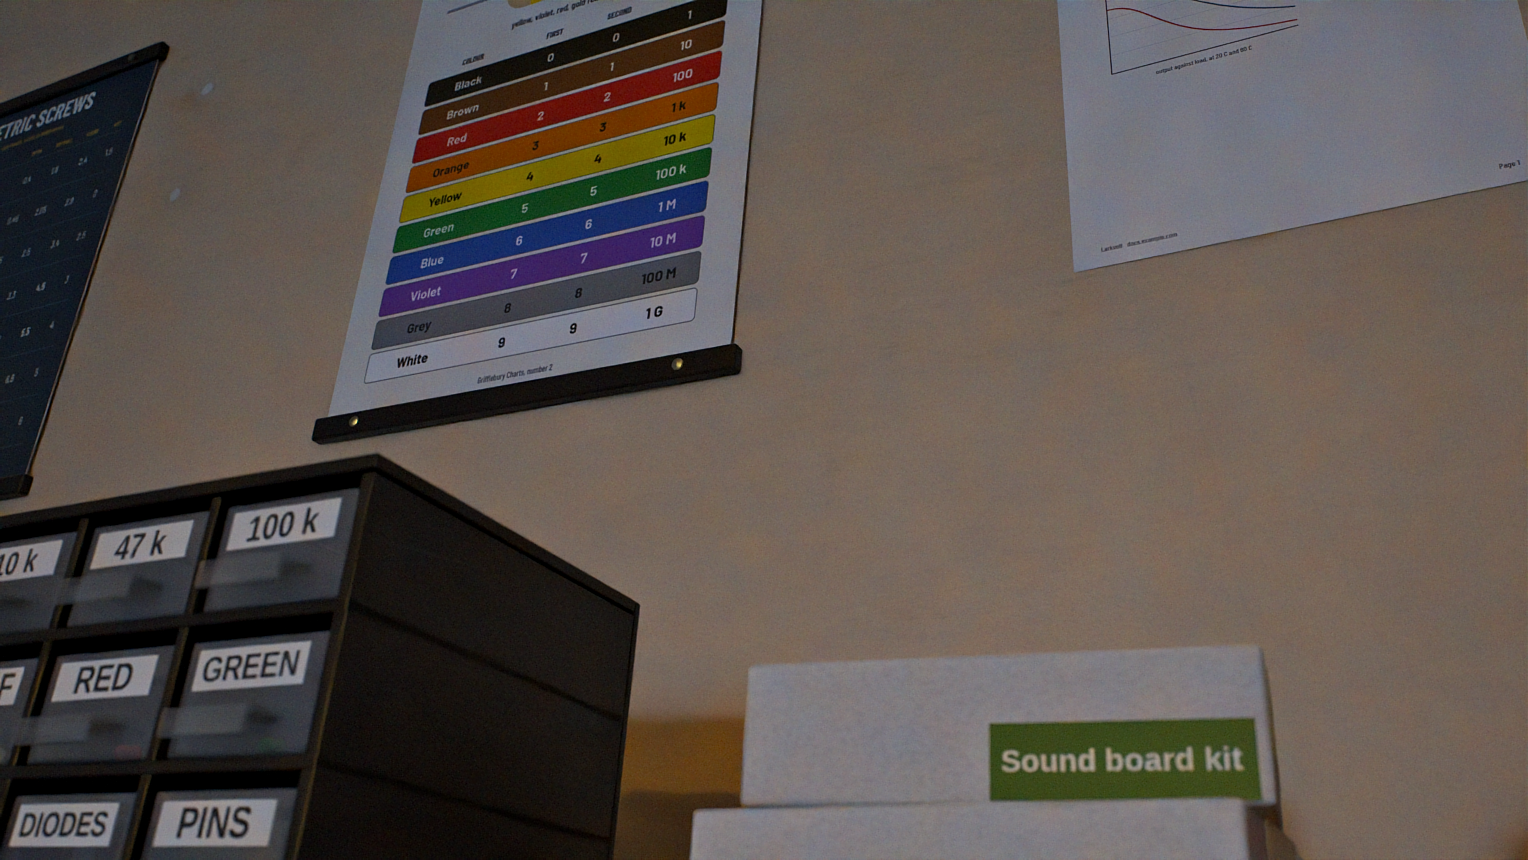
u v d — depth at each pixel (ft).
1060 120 2.235
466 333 2.667
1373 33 2.031
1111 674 1.098
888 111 2.417
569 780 1.440
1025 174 2.222
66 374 3.289
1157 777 1.050
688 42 2.722
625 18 2.845
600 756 1.500
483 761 1.312
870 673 1.176
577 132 2.764
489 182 2.828
